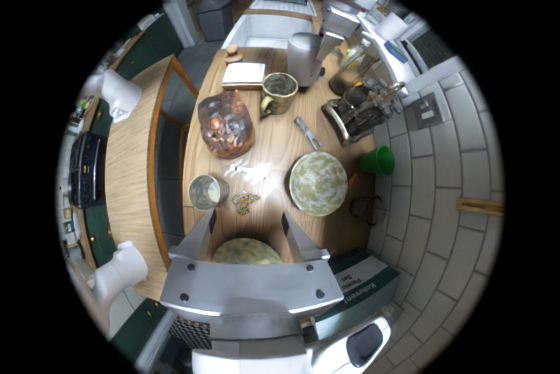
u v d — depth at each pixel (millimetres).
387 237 324
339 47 351
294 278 90
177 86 1020
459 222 100
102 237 422
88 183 282
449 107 86
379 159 342
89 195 302
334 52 344
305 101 354
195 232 123
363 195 399
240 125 252
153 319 723
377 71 275
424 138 189
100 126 301
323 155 308
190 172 327
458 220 103
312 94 355
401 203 284
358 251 385
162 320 868
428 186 194
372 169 323
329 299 75
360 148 387
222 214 347
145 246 309
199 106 236
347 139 340
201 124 247
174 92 1024
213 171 336
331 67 355
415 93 170
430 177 186
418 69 173
